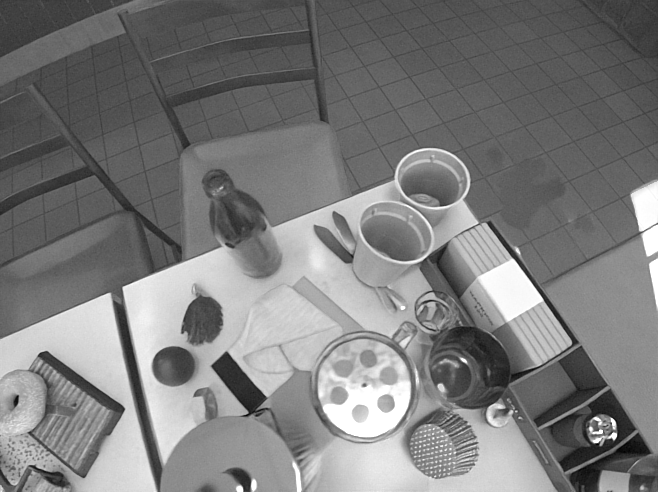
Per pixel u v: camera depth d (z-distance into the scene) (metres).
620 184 1.444
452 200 0.517
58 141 0.719
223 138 0.974
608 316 1.223
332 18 1.903
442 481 0.415
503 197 1.432
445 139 1.553
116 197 0.877
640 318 1.214
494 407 0.414
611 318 1.219
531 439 0.413
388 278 0.473
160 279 0.528
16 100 0.621
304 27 1.879
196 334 0.491
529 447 0.426
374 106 1.638
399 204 0.475
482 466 0.420
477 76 1.701
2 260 1.389
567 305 1.245
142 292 0.520
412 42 1.807
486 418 0.411
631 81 1.685
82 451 0.421
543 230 1.370
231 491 0.238
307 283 0.518
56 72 1.840
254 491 0.255
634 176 1.459
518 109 1.613
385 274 0.461
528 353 0.387
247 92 1.699
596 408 0.421
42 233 1.433
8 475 0.419
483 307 0.437
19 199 0.782
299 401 0.456
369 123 1.600
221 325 0.496
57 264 0.831
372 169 1.502
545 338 0.389
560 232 1.365
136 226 0.882
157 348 0.488
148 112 1.674
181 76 1.763
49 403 0.445
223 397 0.461
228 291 0.517
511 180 1.463
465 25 1.858
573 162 1.492
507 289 0.412
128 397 0.462
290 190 0.891
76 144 0.737
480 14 1.896
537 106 1.619
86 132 1.644
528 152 1.516
